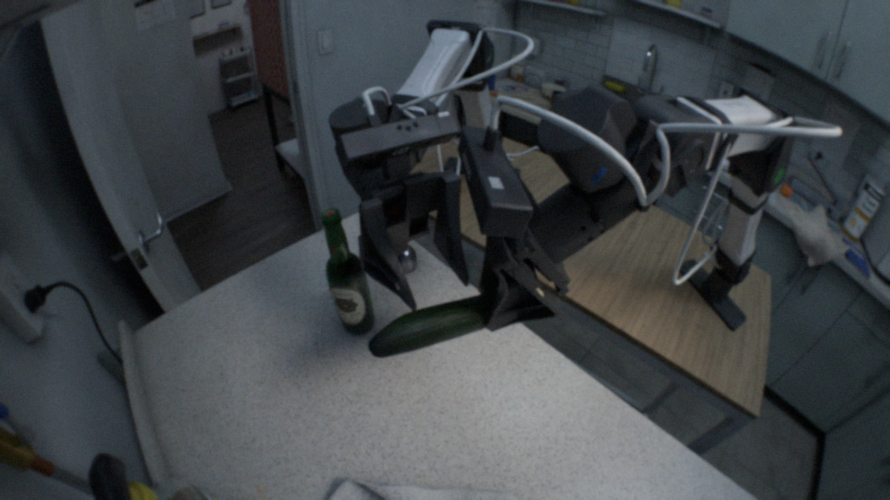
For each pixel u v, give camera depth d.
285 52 1.338
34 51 0.358
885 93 0.476
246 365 0.488
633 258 0.691
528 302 0.329
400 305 0.600
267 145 3.132
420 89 0.476
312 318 0.569
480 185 0.241
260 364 0.493
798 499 0.737
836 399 0.815
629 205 0.270
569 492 0.362
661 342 0.528
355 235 0.734
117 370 0.474
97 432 0.309
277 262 0.665
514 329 0.567
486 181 0.237
